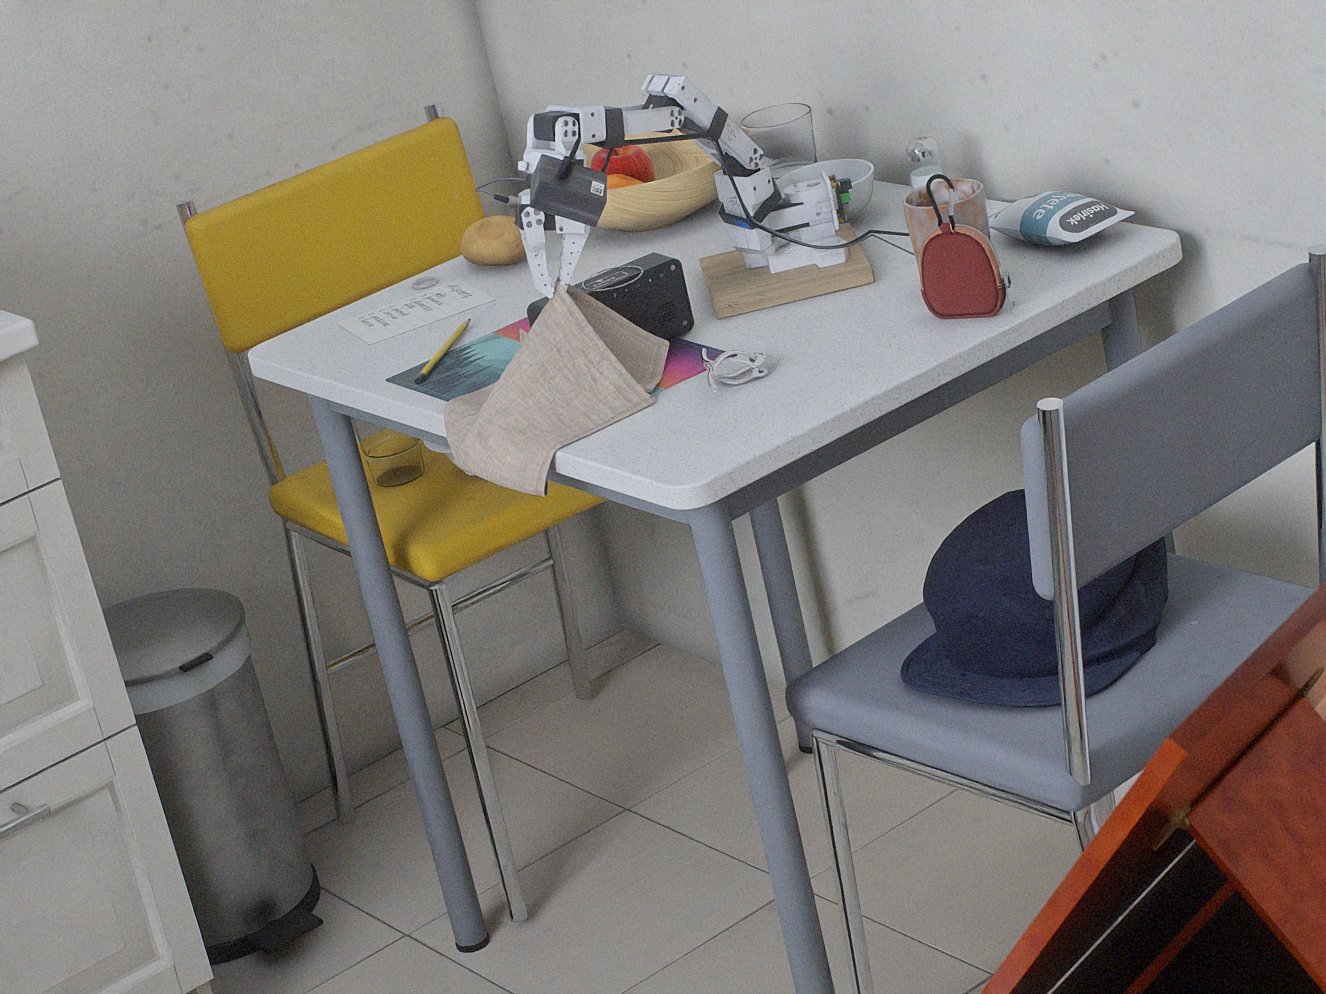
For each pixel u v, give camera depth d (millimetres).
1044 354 3100
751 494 2907
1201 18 3023
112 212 3795
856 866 3654
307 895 3826
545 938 3657
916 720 2889
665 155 3618
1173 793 1676
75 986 3387
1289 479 3180
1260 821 1878
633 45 3803
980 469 3584
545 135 3013
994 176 3360
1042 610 2870
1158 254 3097
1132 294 3149
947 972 3408
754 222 3177
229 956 3764
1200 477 2744
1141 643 2915
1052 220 3138
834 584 3917
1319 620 1668
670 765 3985
